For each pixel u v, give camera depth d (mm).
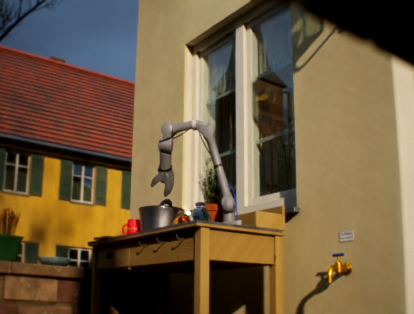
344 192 2537
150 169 4111
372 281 2334
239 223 2684
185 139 3791
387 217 2315
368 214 2403
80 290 3314
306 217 2722
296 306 2694
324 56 2757
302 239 2724
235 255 2501
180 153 3787
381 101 2420
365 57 2529
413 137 2410
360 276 2393
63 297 3240
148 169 4137
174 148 3861
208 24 3704
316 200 2680
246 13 3475
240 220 2689
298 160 2822
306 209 2729
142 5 4609
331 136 2651
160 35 4261
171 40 4103
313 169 2725
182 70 3910
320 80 2760
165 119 4020
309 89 2819
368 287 2347
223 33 3662
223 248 2464
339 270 2403
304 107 2834
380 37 445
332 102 2673
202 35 3790
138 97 4434
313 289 2616
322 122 2713
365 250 2390
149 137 4189
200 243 2380
